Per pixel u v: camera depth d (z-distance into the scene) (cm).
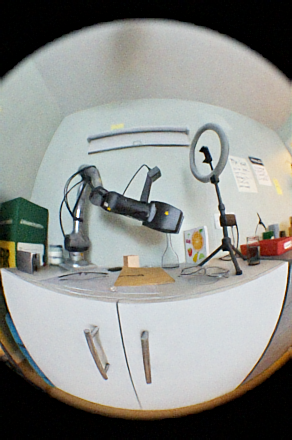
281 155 71.3
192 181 65.2
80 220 49.7
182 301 16.9
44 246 56.9
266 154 70.4
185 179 65.6
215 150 70.0
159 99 87.7
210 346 13.7
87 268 44.7
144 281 28.2
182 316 16.2
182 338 15.0
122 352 14.5
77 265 42.9
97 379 11.0
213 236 55.3
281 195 61.1
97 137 71.9
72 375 10.4
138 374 12.4
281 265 16.3
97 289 22.7
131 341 15.3
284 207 58.8
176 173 66.6
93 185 48.5
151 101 86.8
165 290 22.2
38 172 74.1
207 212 61.1
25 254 25.6
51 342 14.1
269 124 76.5
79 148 75.3
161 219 33.9
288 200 59.8
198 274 30.7
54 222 63.7
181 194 63.7
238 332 13.8
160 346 14.8
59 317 16.3
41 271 30.2
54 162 74.5
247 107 70.3
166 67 49.8
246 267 25.7
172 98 87.2
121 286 25.6
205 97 78.3
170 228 32.6
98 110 87.4
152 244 59.0
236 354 11.5
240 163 67.4
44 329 15.1
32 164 66.1
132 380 11.6
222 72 39.7
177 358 13.6
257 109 65.2
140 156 70.1
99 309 17.0
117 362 13.6
